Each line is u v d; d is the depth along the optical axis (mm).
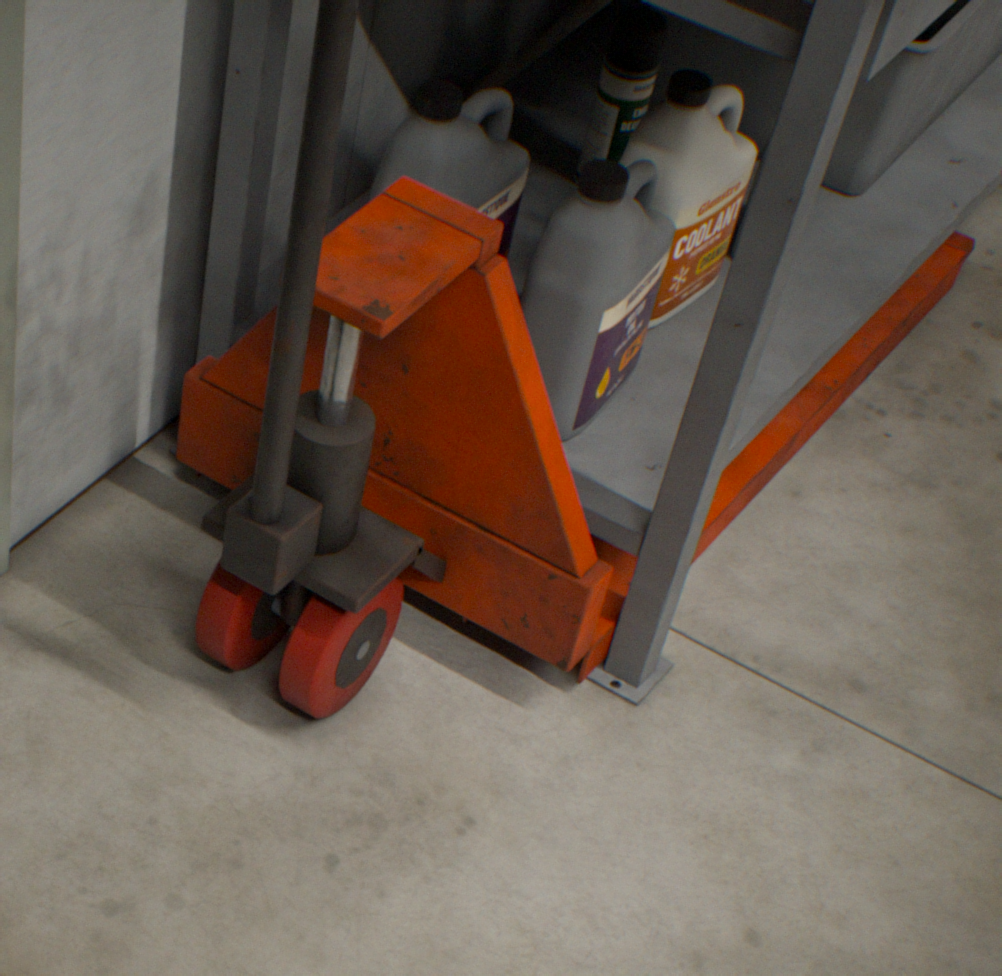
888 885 2428
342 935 2322
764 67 2880
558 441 2366
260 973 2281
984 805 2517
